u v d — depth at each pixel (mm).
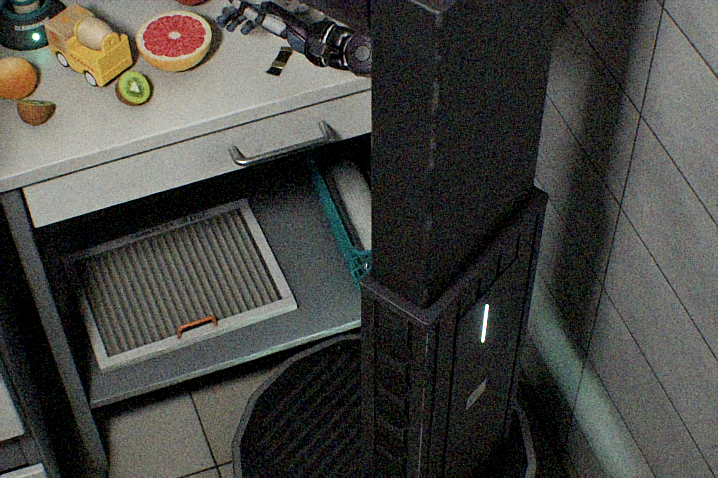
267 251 2557
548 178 2223
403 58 1323
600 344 2211
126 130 1882
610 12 1809
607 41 1847
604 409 2278
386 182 1490
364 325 1716
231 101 1913
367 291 1648
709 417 1875
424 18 1260
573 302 2278
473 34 1324
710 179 1674
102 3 2053
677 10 1625
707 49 1582
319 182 2544
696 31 1595
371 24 1321
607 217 2032
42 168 1846
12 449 1999
